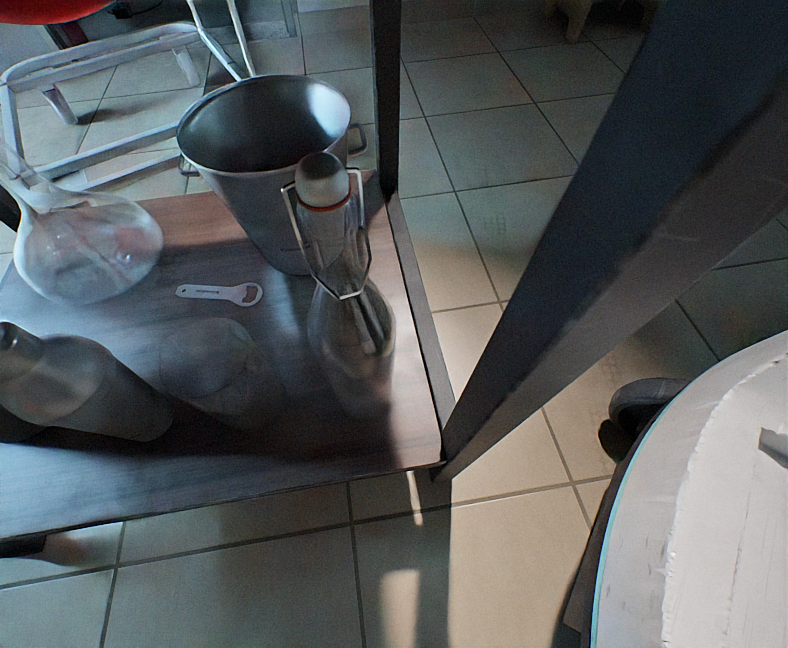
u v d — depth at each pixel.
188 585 0.547
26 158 1.135
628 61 1.310
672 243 0.096
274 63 1.401
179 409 0.459
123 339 0.517
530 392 0.203
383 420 0.443
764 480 0.321
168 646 0.511
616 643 0.293
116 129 1.201
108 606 0.538
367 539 0.569
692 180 0.078
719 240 0.098
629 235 0.097
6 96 1.030
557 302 0.137
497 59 1.353
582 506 0.583
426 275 0.837
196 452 0.431
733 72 0.066
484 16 1.553
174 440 0.439
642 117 0.087
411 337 0.501
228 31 1.569
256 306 0.538
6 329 0.270
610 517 0.374
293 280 0.561
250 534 0.578
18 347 0.271
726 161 0.073
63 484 0.418
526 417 0.260
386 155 0.635
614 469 0.552
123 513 0.400
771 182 0.081
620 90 0.093
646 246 0.095
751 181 0.079
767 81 0.062
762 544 0.296
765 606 0.276
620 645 0.288
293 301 0.540
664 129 0.082
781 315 0.749
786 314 0.749
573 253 0.122
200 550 0.571
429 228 0.914
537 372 0.173
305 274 0.562
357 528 0.577
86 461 0.430
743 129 0.067
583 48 1.373
